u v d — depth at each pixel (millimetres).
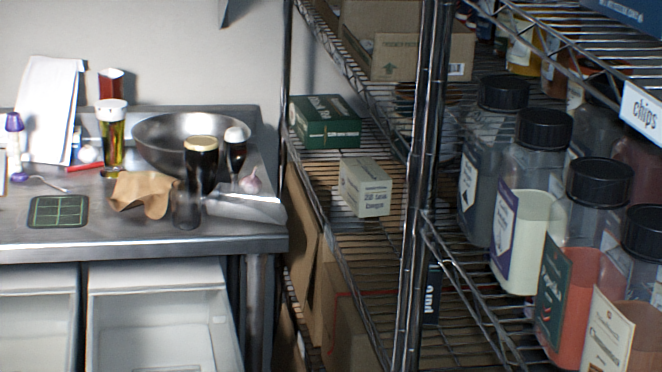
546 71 1690
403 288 1498
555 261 1025
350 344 1982
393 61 1715
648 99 768
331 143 2437
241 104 2739
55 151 2495
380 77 1722
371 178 2070
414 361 1483
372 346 1982
